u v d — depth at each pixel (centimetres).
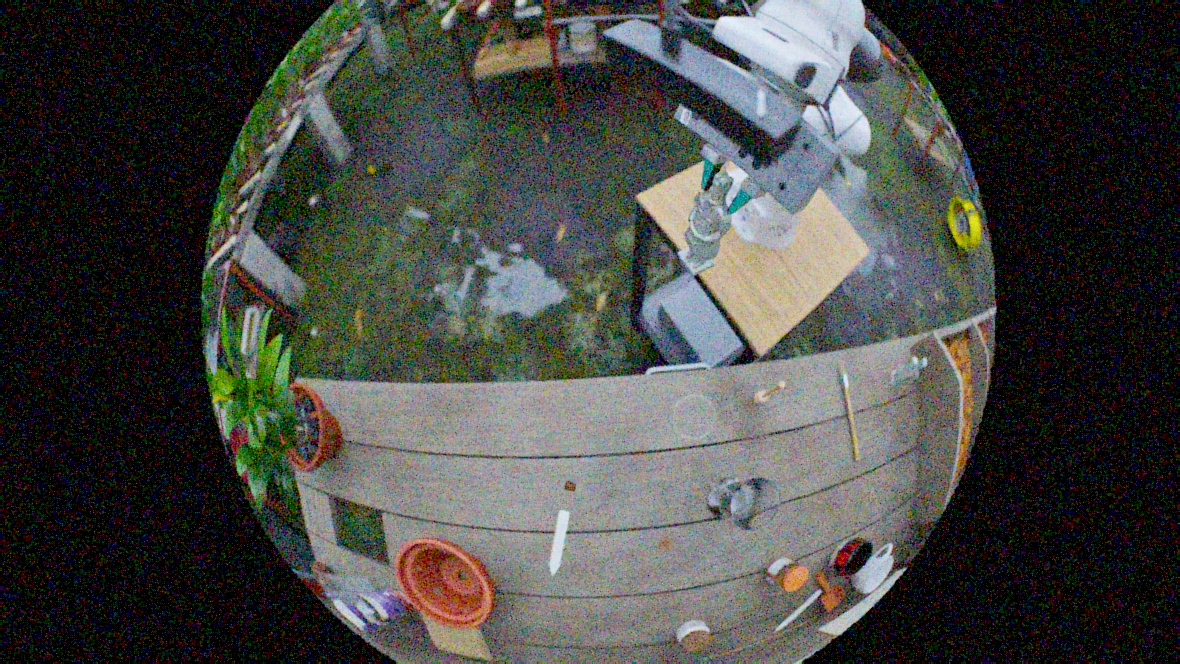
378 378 156.6
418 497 59.4
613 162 192.5
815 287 77.8
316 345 163.9
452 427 64.4
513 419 64.7
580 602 51.8
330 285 176.7
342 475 60.3
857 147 50.9
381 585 50.9
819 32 17.5
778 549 52.9
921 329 150.3
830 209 85.5
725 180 31.6
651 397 65.1
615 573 54.0
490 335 161.7
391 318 167.2
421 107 225.8
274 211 209.1
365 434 63.8
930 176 193.7
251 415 29.5
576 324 161.8
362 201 196.7
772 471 58.7
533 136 202.9
